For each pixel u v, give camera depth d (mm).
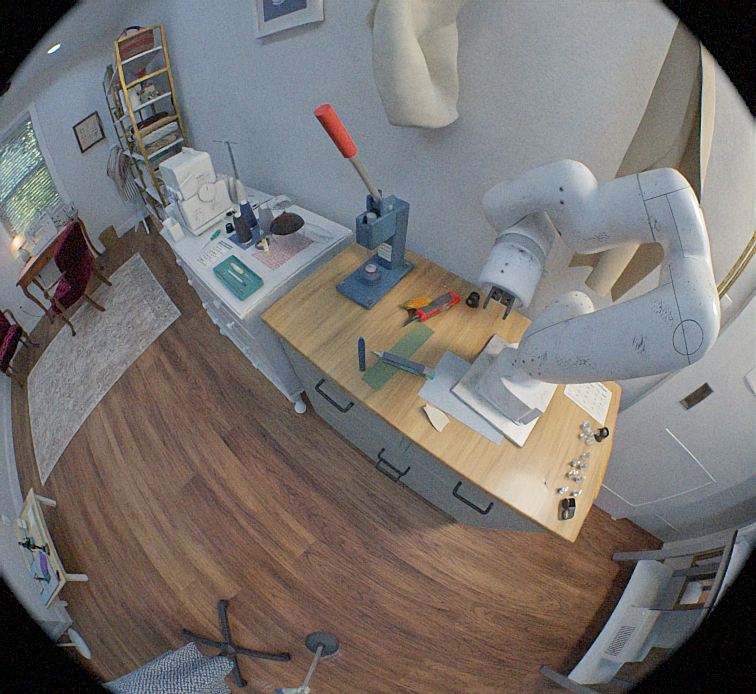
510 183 288
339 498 1150
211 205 873
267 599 825
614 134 260
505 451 481
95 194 1886
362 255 787
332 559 977
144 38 470
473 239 661
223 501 1096
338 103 595
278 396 1434
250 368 1524
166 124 1055
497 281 309
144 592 676
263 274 776
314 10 351
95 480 1002
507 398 481
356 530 1063
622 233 199
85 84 840
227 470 1190
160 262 2110
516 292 301
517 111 365
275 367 974
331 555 988
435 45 296
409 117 416
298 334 634
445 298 649
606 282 360
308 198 983
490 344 609
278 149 880
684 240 133
